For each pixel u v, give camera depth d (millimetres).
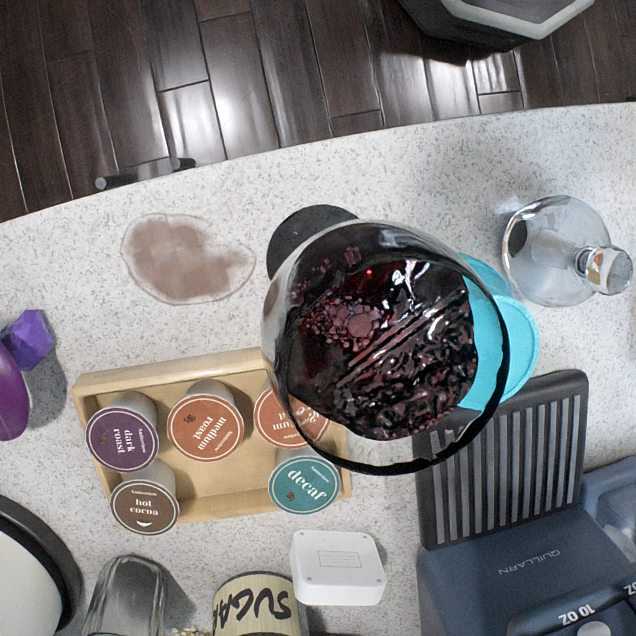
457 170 362
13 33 1029
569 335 413
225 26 1108
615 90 1260
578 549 382
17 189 1146
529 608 213
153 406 371
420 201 366
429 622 407
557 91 1245
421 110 1222
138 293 358
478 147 359
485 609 348
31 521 386
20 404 305
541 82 1233
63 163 1147
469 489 406
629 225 392
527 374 321
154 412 367
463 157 360
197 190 344
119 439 335
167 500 353
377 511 436
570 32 1200
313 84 1174
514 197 373
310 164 349
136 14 1069
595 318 412
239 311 371
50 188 1158
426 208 367
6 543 357
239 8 1099
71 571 401
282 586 424
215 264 359
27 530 376
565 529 409
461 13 929
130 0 1056
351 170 353
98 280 352
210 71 1135
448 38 1105
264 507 387
